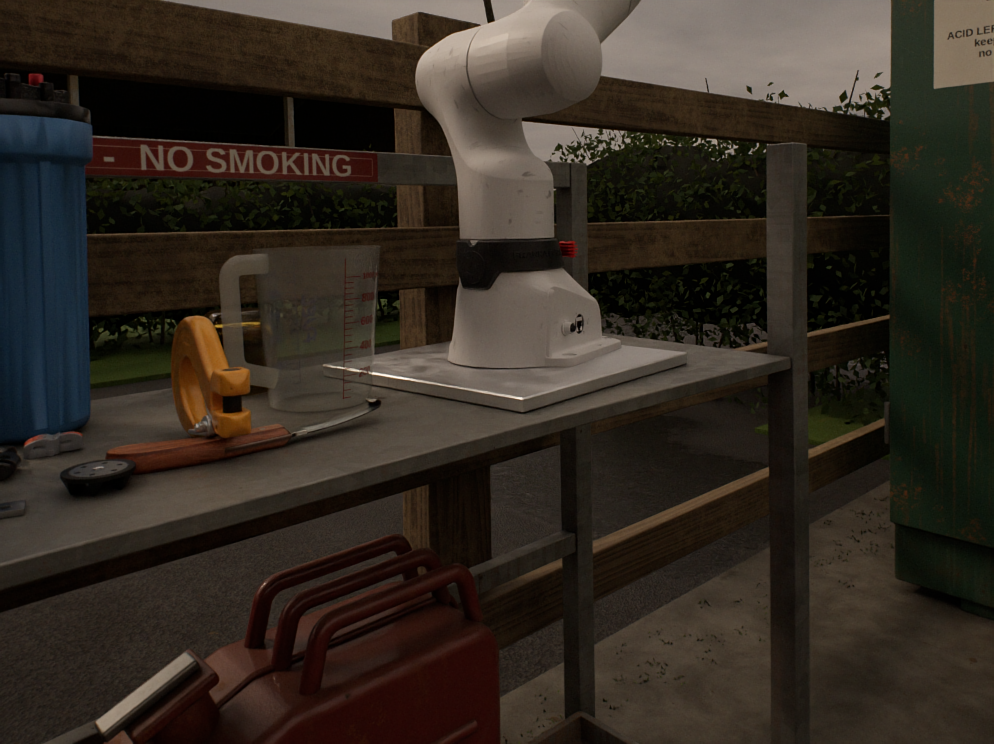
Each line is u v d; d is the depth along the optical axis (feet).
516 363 2.839
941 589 6.236
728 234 5.652
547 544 4.054
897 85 6.234
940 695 5.101
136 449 1.909
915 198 6.170
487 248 2.868
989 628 5.904
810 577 6.772
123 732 2.368
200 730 2.231
